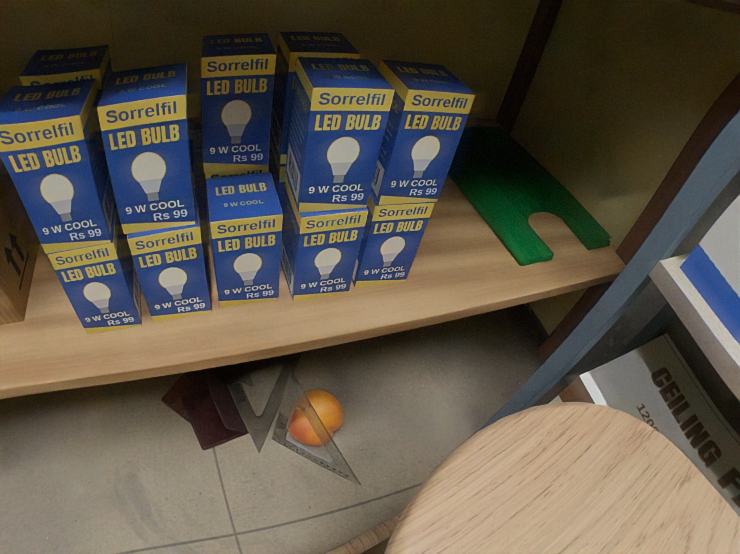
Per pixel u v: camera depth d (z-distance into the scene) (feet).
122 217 1.001
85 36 1.533
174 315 1.340
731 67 1.390
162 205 1.028
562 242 2.054
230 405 2.148
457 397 2.556
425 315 1.574
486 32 2.300
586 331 1.455
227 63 1.024
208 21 1.742
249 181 1.279
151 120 0.842
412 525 0.690
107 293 1.139
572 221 2.134
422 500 0.729
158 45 1.728
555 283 1.834
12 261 1.148
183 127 0.890
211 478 1.949
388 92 1.007
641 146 1.906
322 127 1.029
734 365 0.893
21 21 1.403
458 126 1.167
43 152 0.747
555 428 0.872
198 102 2.069
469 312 1.666
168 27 1.679
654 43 1.661
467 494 0.745
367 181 1.214
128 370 1.193
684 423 1.507
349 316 1.507
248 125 1.198
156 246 1.100
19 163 0.737
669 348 1.801
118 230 1.108
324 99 0.969
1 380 1.040
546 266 1.900
